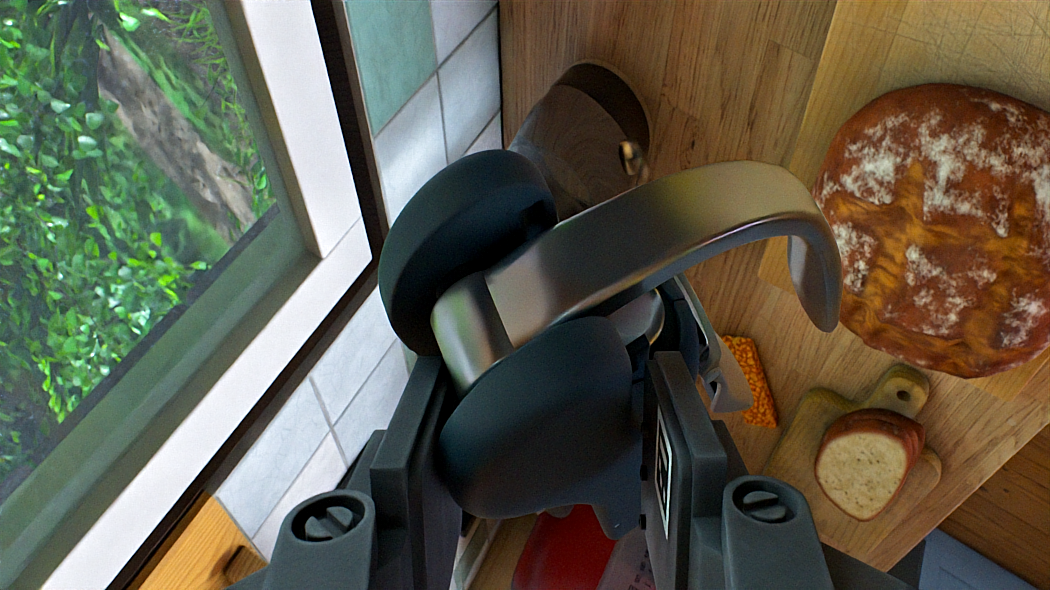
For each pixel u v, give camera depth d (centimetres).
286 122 46.5
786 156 58.8
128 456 45.9
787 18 51.4
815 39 51.3
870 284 48.5
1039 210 40.4
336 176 53.5
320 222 53.6
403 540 9.3
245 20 40.8
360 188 60.6
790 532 8.5
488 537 137.6
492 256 12.1
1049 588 215.1
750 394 23.8
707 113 60.4
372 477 9.3
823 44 51.2
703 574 9.3
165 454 46.8
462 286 11.3
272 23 42.4
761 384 77.0
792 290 65.0
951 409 66.3
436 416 10.9
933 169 42.4
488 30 66.0
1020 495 197.6
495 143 76.2
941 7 43.6
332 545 8.2
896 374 65.5
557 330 9.9
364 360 66.1
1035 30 41.6
